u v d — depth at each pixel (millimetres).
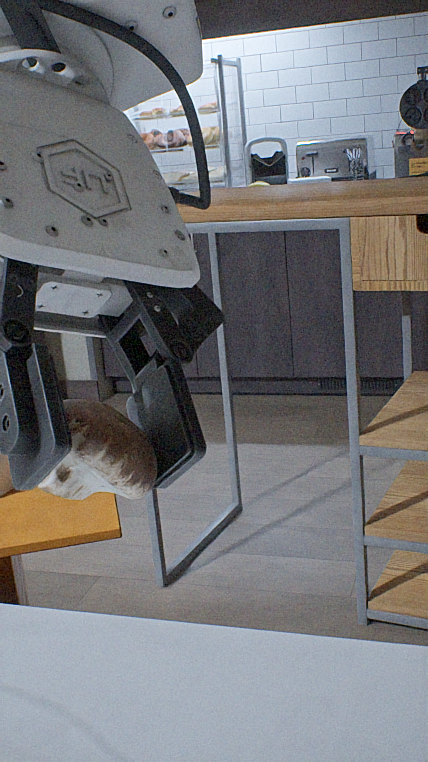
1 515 842
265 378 3690
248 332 3576
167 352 321
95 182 329
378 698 423
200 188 410
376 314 3388
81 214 311
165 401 311
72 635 502
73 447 279
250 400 3658
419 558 2110
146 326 327
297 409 3487
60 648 490
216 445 3174
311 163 3587
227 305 3569
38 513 838
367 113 3774
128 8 359
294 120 3879
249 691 437
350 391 1808
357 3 3285
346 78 3757
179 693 441
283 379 3665
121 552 2421
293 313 3492
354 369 1789
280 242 3421
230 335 3605
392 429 1849
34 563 2403
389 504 1989
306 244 3391
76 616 522
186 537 2474
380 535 1881
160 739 408
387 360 3429
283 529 2467
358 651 462
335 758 386
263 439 3190
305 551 2329
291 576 2207
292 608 2061
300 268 3427
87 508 839
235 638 484
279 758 389
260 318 3542
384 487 2682
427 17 3586
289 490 2726
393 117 3746
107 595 2198
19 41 345
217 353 3648
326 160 3565
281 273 3457
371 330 3413
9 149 309
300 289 3453
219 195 2091
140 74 391
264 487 2766
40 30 343
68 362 3806
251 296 3526
